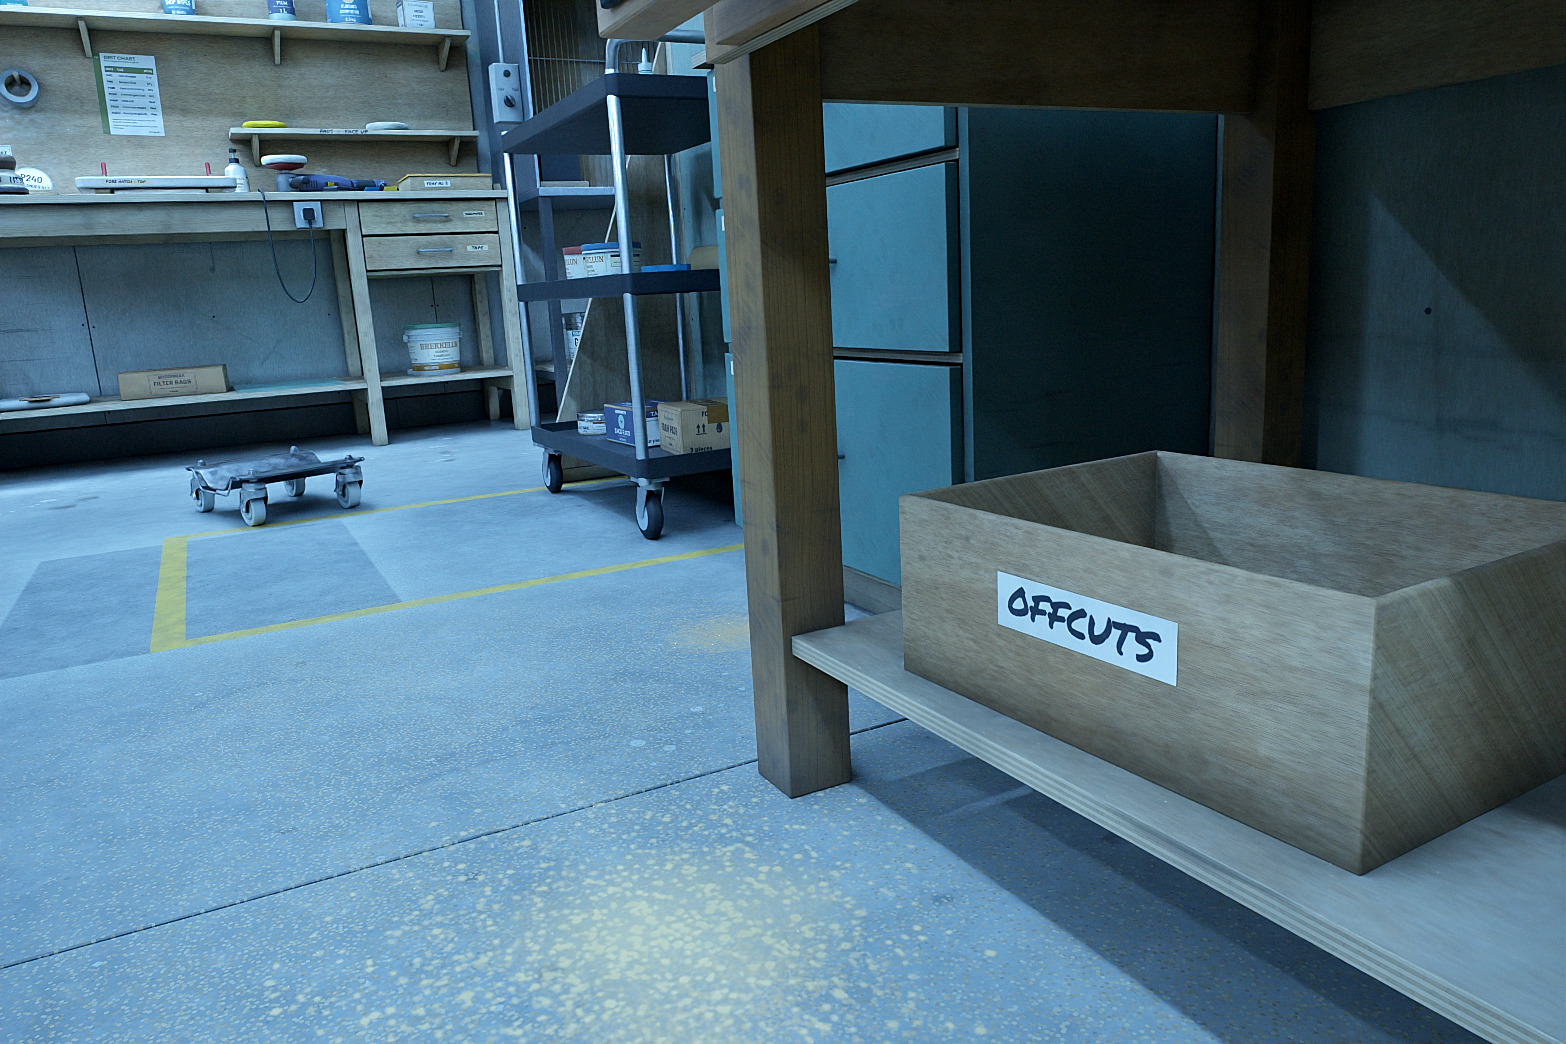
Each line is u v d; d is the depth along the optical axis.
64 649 1.666
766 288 0.947
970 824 0.979
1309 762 0.587
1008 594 0.780
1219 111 1.198
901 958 0.792
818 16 0.753
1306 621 0.575
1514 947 0.507
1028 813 0.993
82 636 1.730
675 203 2.819
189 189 3.605
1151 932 0.806
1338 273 1.282
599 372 2.908
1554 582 0.626
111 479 3.459
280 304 4.189
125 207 3.448
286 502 2.854
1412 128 1.181
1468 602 0.582
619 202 1.991
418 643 1.596
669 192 2.811
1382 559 0.838
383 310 4.365
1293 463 1.310
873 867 0.916
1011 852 0.928
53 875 0.981
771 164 0.930
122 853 1.014
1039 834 0.955
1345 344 1.287
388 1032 0.742
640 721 1.258
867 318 1.422
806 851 0.948
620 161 1.976
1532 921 0.525
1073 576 0.721
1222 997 0.730
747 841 0.971
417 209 3.848
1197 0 1.157
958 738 0.797
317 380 4.141
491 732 1.250
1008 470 1.325
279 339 4.206
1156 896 0.851
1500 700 0.616
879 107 1.331
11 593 2.038
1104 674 0.710
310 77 4.095
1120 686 0.699
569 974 0.794
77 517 2.807
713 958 0.804
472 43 4.361
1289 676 0.589
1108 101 1.123
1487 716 0.611
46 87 3.727
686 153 2.831
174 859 0.998
